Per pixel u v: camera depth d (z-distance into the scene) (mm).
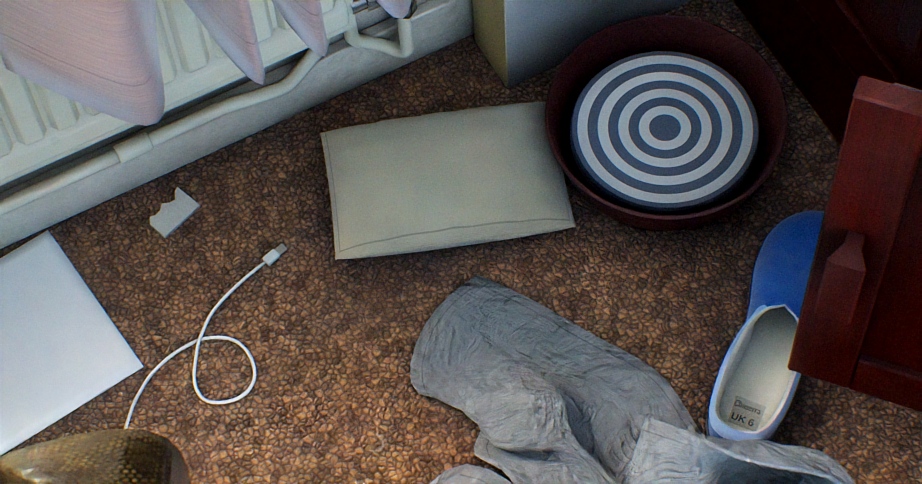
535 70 2096
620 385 1921
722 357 1938
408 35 2007
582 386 1915
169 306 1990
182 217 2033
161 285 2002
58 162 1983
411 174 1966
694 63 2035
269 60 1918
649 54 2043
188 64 1862
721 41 2031
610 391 1917
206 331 1975
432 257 2004
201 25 1835
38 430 1927
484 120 2000
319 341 1964
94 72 1606
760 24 2099
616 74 2033
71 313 1987
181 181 2060
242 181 2057
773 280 1903
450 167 1967
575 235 2010
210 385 1946
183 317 1983
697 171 1973
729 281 1978
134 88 1606
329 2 1891
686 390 1922
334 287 1993
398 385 1938
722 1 2141
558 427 1853
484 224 1962
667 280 1981
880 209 1507
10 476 1168
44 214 2016
